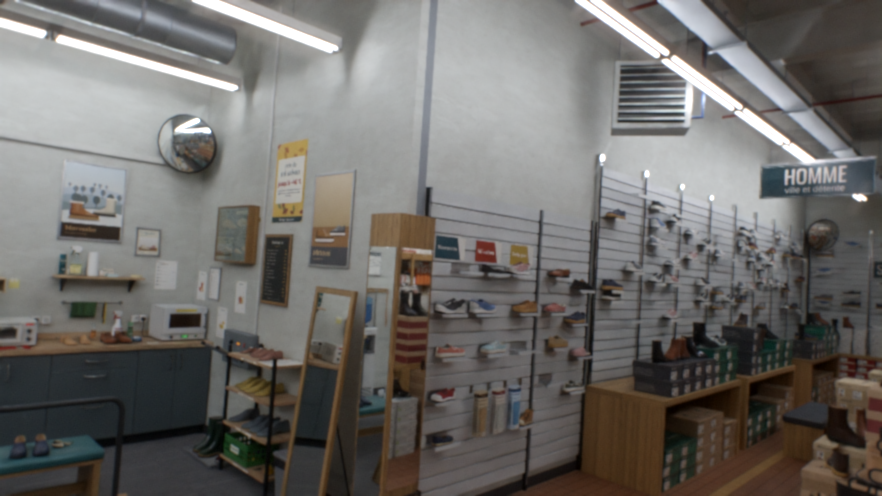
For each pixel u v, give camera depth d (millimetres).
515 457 4677
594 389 5297
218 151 6010
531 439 4830
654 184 6393
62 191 5310
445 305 3928
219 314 5709
